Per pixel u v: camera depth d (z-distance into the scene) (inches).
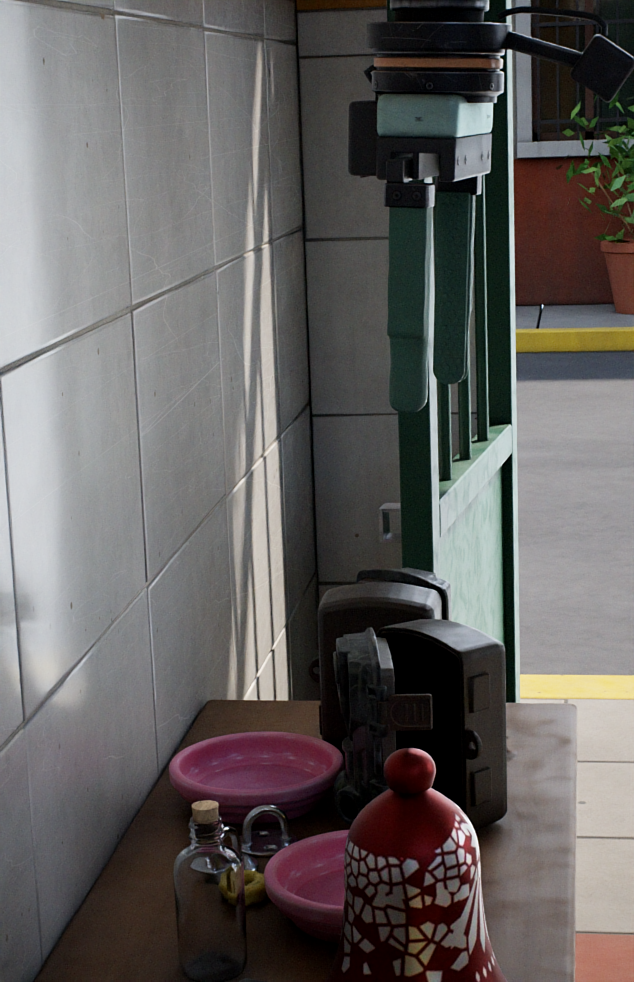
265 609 71.97
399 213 33.59
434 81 33.73
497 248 80.30
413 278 33.79
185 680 57.59
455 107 33.40
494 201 79.89
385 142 33.89
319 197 81.78
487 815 48.40
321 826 49.27
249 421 68.80
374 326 82.71
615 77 33.84
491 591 80.31
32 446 41.76
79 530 45.64
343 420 83.85
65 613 44.38
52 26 43.53
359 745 47.24
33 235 41.95
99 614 47.50
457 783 50.36
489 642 47.84
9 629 40.02
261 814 47.83
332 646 52.05
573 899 44.45
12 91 40.47
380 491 84.34
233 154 65.90
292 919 42.45
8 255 40.13
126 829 50.12
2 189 39.74
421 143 33.70
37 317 42.22
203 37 61.01
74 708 45.12
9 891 39.93
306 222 82.10
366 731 46.81
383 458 83.99
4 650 39.67
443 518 67.10
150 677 53.00
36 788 41.96
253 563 69.45
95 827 46.96
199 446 59.85
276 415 74.90
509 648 84.15
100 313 47.67
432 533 65.31
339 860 45.61
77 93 45.63
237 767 52.84
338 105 80.78
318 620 52.12
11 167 40.37
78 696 45.48
